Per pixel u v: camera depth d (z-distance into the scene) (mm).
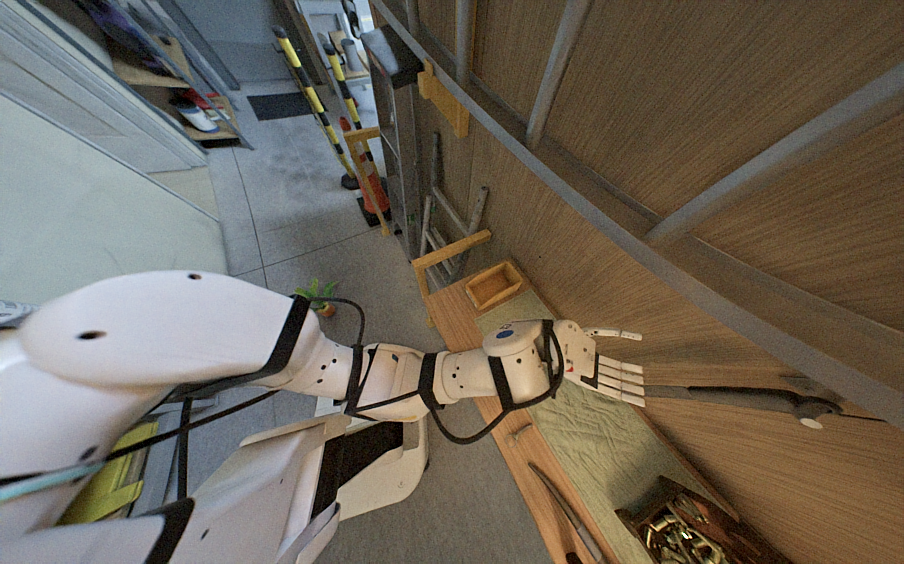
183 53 2367
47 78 1855
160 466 1122
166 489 1224
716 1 298
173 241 1550
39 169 1275
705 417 495
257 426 1313
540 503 533
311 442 423
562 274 654
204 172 2309
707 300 287
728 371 421
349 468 563
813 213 295
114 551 199
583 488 547
